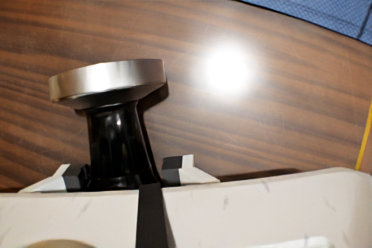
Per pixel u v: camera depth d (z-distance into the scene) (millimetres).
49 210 101
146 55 183
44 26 187
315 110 176
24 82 189
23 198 109
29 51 188
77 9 185
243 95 179
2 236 86
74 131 187
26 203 105
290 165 178
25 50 189
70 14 186
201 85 181
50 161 189
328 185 97
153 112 183
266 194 98
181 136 183
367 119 174
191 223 89
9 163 192
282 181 104
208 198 101
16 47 189
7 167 192
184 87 182
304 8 172
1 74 190
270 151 179
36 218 96
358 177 95
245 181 109
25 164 191
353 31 171
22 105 190
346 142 175
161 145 184
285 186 101
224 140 181
